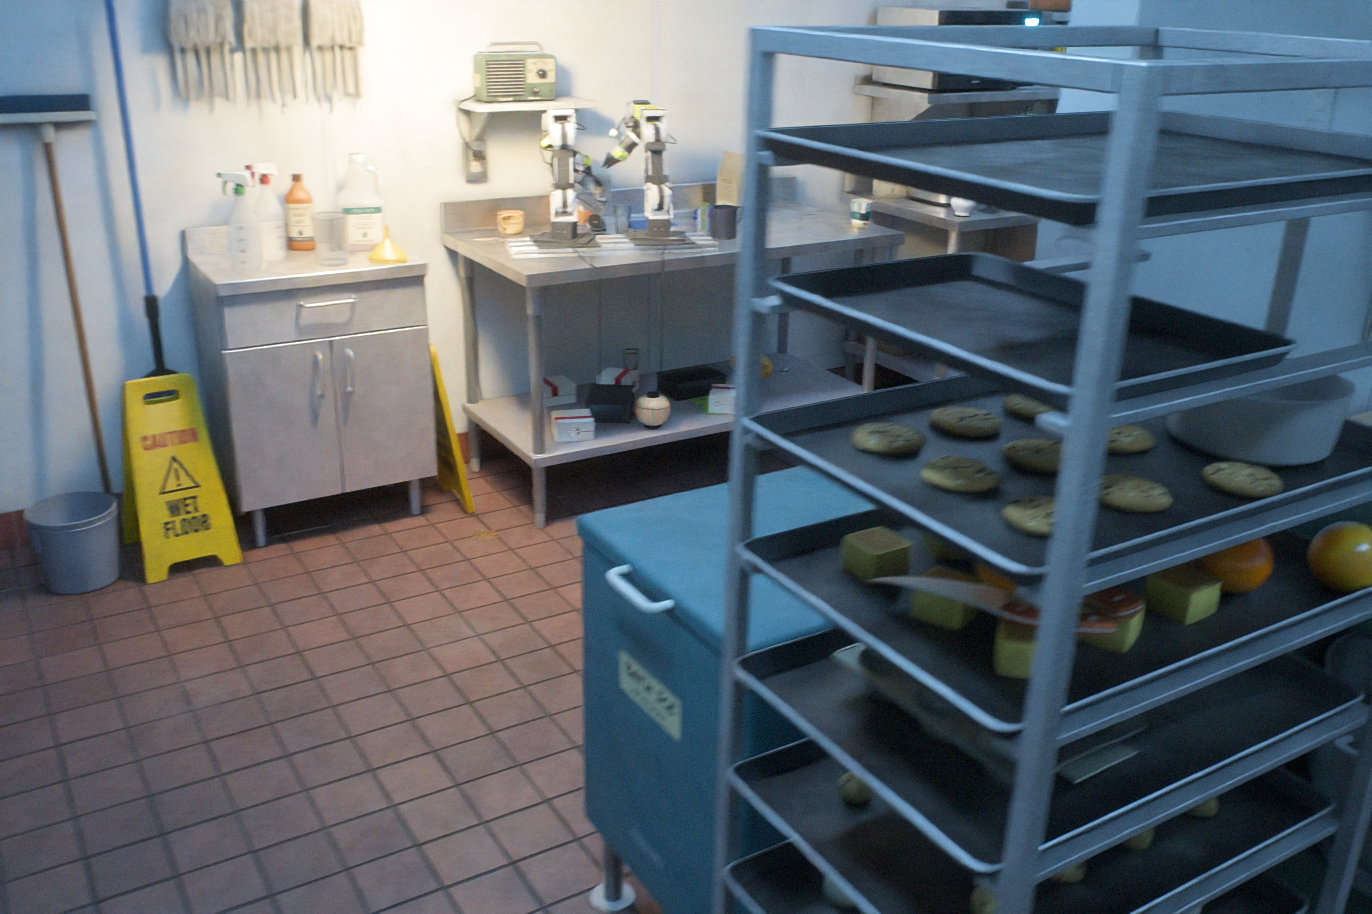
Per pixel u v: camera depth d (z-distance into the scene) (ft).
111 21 11.392
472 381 14.527
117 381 12.746
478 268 14.450
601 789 7.621
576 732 9.957
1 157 11.548
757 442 4.797
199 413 12.249
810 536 5.157
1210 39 5.123
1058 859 4.193
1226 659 4.394
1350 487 4.493
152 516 12.070
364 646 11.114
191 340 13.002
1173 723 4.967
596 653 7.321
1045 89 16.411
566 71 14.221
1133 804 4.347
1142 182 3.131
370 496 14.211
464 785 9.281
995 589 4.514
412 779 9.331
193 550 12.304
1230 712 5.052
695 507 7.350
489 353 14.888
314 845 8.611
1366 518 5.753
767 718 6.071
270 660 10.869
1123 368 3.924
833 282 4.767
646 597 6.624
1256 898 5.604
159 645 11.040
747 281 4.637
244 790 9.157
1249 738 4.882
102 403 12.740
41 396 12.411
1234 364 3.816
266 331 12.041
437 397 13.395
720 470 15.215
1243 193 3.571
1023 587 3.696
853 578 4.893
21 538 12.745
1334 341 7.322
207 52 12.177
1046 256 6.255
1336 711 4.944
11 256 11.861
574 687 10.574
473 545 13.089
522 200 14.347
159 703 10.190
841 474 4.265
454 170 13.905
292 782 9.262
